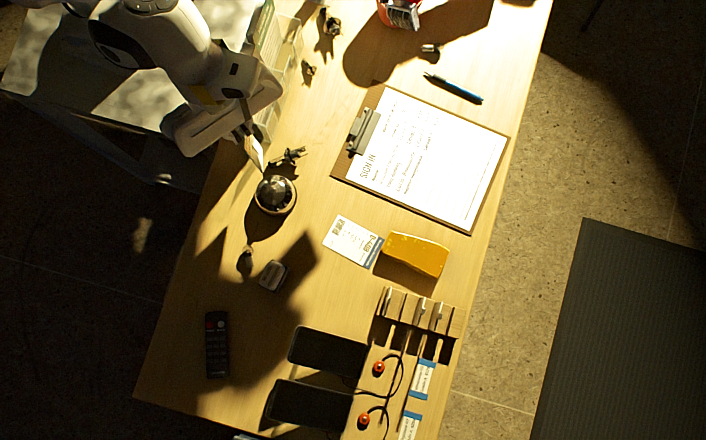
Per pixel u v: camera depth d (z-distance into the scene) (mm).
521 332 2094
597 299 2108
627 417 2052
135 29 746
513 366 2076
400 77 1220
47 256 2089
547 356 2084
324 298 1151
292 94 1209
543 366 2079
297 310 1146
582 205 2166
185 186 1998
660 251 2141
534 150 2192
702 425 2056
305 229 1169
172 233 2112
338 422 1093
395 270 1162
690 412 2060
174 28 739
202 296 1145
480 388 2063
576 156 2193
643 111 2225
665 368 2080
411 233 1174
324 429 1081
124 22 752
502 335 2091
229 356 1130
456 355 1142
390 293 1062
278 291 1137
